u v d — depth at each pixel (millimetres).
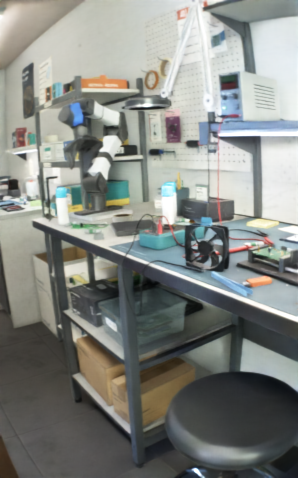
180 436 709
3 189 3630
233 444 654
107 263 2321
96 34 2048
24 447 1438
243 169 1345
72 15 2263
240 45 1207
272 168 1256
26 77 3186
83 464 1351
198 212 1292
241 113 1006
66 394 1852
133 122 1909
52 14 2279
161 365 1494
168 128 1590
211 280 745
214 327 1435
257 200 1306
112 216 1490
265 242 977
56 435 1534
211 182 1528
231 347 1503
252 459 626
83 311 1540
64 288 1640
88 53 2168
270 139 1235
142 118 1790
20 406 1740
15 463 1326
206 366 1765
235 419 724
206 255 802
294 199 1204
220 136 1169
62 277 1626
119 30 1845
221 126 1062
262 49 1153
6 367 2106
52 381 1970
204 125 1106
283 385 823
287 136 1171
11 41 2781
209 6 1030
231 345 1501
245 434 676
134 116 1891
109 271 2062
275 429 674
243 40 1176
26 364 2144
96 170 1506
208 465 655
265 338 1375
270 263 765
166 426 767
